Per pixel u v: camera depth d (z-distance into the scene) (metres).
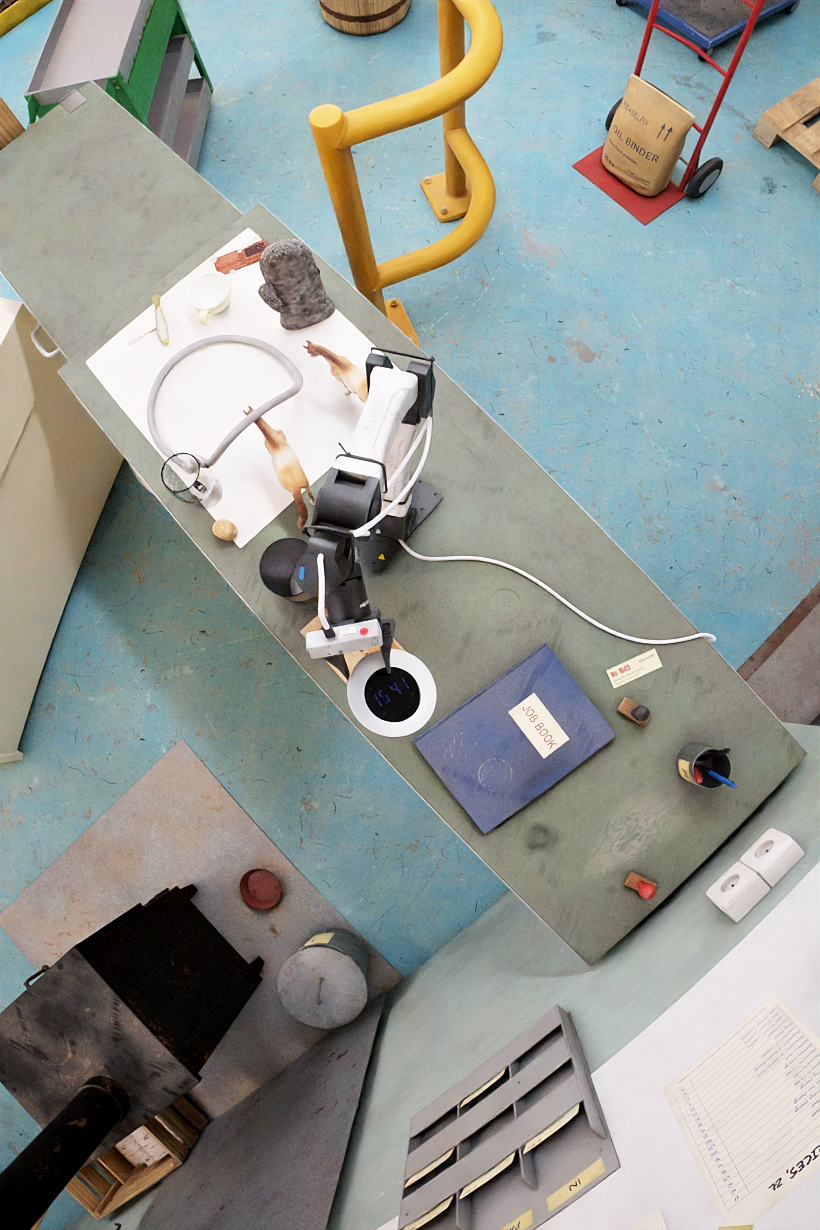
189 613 2.254
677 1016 0.932
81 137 1.460
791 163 2.493
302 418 1.347
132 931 1.650
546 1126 0.856
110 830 2.159
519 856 1.248
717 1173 0.602
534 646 1.295
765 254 2.431
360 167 2.470
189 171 1.439
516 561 1.314
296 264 1.157
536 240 2.427
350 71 2.541
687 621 1.302
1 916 2.113
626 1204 0.650
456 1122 1.030
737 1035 0.792
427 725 1.277
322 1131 1.359
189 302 1.318
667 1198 0.618
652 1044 0.914
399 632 1.298
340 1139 1.263
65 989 1.378
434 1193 0.869
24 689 2.120
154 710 2.214
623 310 2.392
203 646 2.241
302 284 1.221
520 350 2.369
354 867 2.157
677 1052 0.854
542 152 2.482
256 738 2.206
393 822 2.175
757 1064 0.716
